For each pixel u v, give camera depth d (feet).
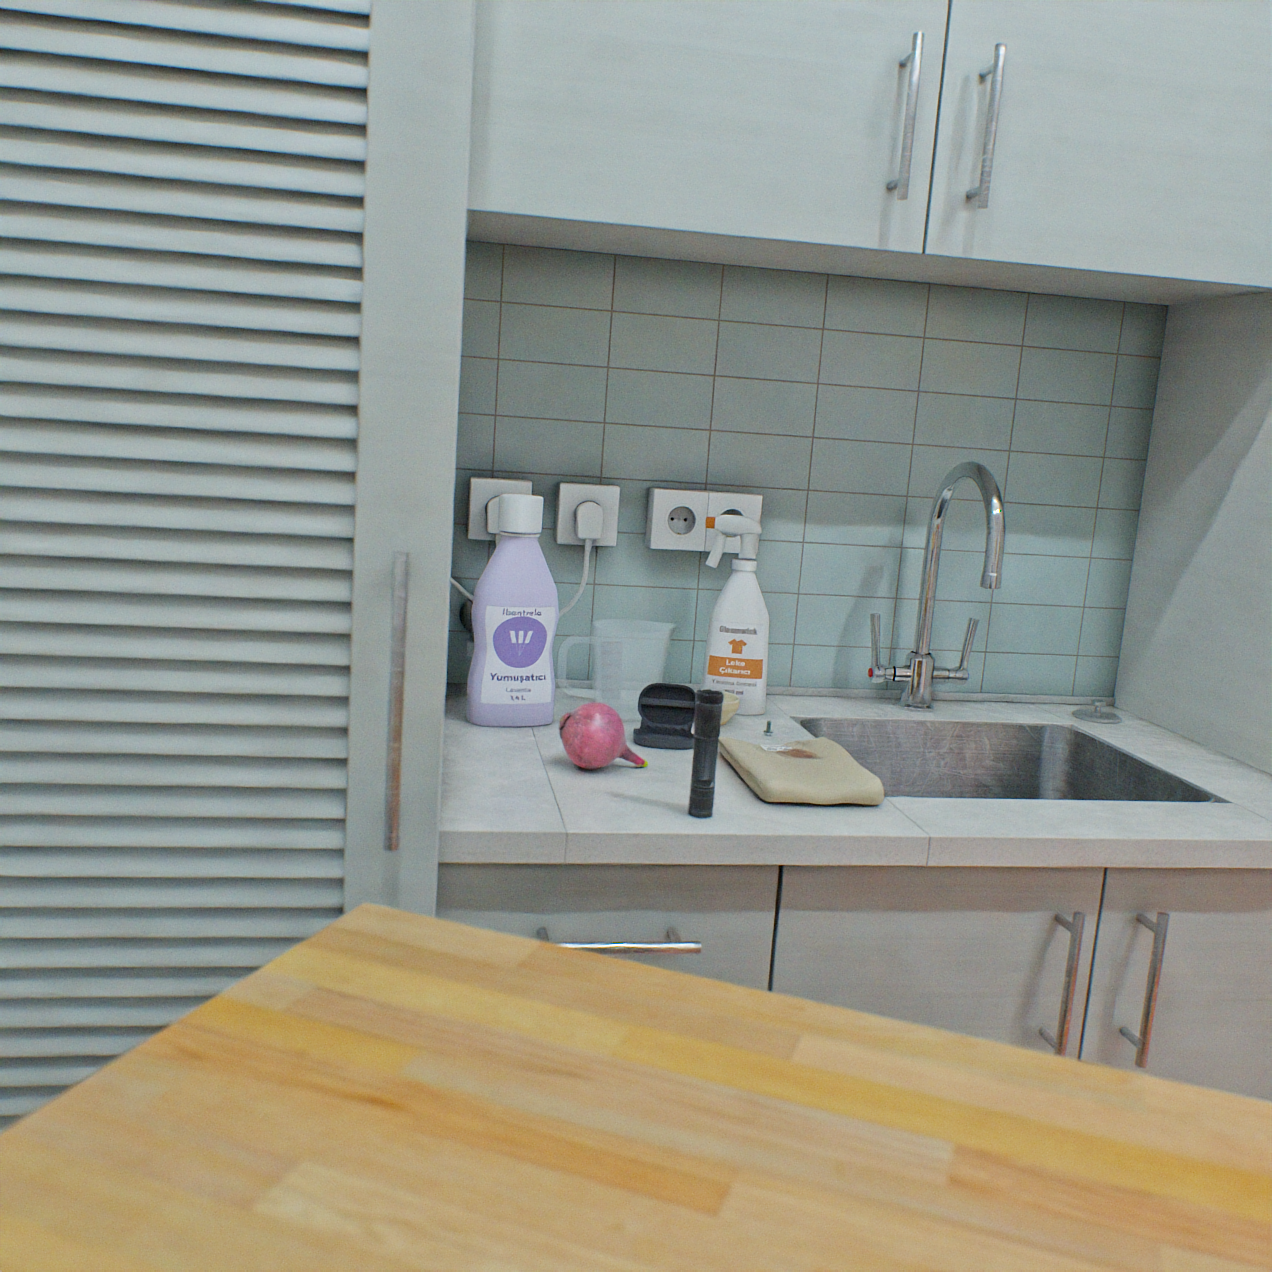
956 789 5.693
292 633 3.276
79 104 2.964
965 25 4.431
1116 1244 1.844
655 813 4.017
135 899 3.305
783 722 5.390
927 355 5.776
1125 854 4.115
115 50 2.932
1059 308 5.839
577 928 3.938
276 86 3.029
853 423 5.778
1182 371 5.796
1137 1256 1.820
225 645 3.232
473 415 5.491
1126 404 5.980
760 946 4.054
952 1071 2.317
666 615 5.799
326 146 3.045
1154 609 5.941
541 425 5.547
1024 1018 4.265
